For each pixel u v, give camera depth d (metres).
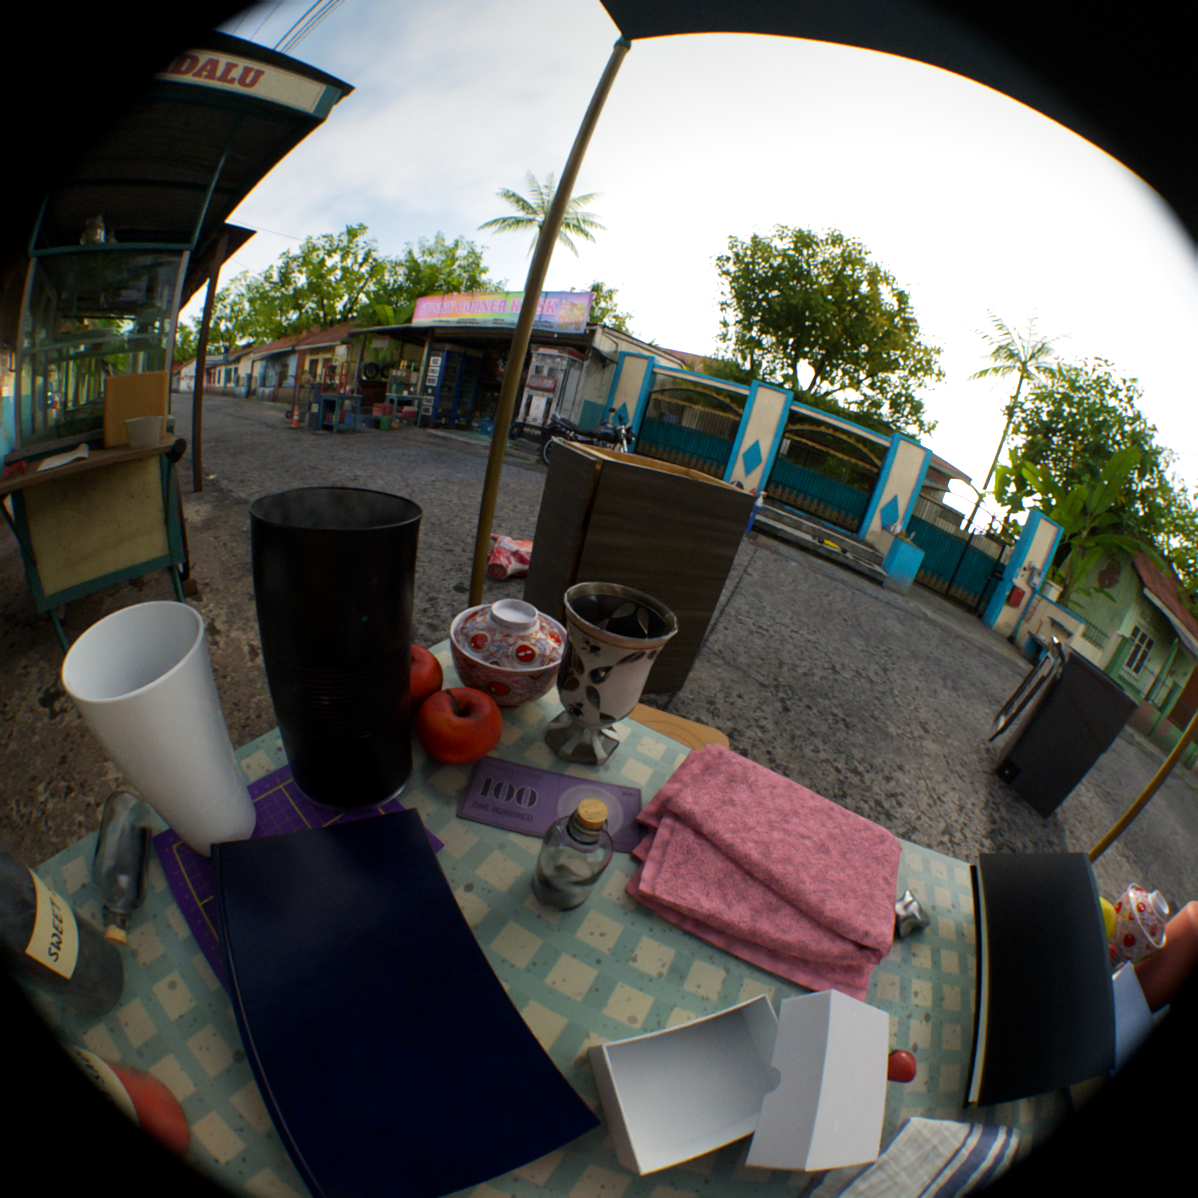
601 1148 0.077
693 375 7.126
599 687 0.294
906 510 6.051
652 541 1.291
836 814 0.288
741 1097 0.104
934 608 5.315
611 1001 0.162
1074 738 1.139
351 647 0.182
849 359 6.541
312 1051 0.076
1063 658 1.331
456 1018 0.120
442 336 8.137
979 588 5.999
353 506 0.234
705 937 0.205
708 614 1.560
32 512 0.350
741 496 1.333
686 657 1.638
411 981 0.129
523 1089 0.094
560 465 1.316
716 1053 0.133
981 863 0.211
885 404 6.902
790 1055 0.106
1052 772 1.228
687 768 0.323
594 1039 0.139
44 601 0.445
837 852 0.252
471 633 0.343
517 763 0.318
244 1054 0.062
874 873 0.229
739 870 0.239
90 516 0.564
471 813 0.262
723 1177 0.056
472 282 12.256
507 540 2.385
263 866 0.146
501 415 0.859
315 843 0.174
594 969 0.180
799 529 6.303
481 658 0.330
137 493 0.709
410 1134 0.057
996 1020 0.089
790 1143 0.056
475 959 0.152
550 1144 0.069
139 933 0.077
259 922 0.119
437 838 0.234
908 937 0.201
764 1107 0.084
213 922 0.115
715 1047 0.136
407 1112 0.067
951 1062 0.087
